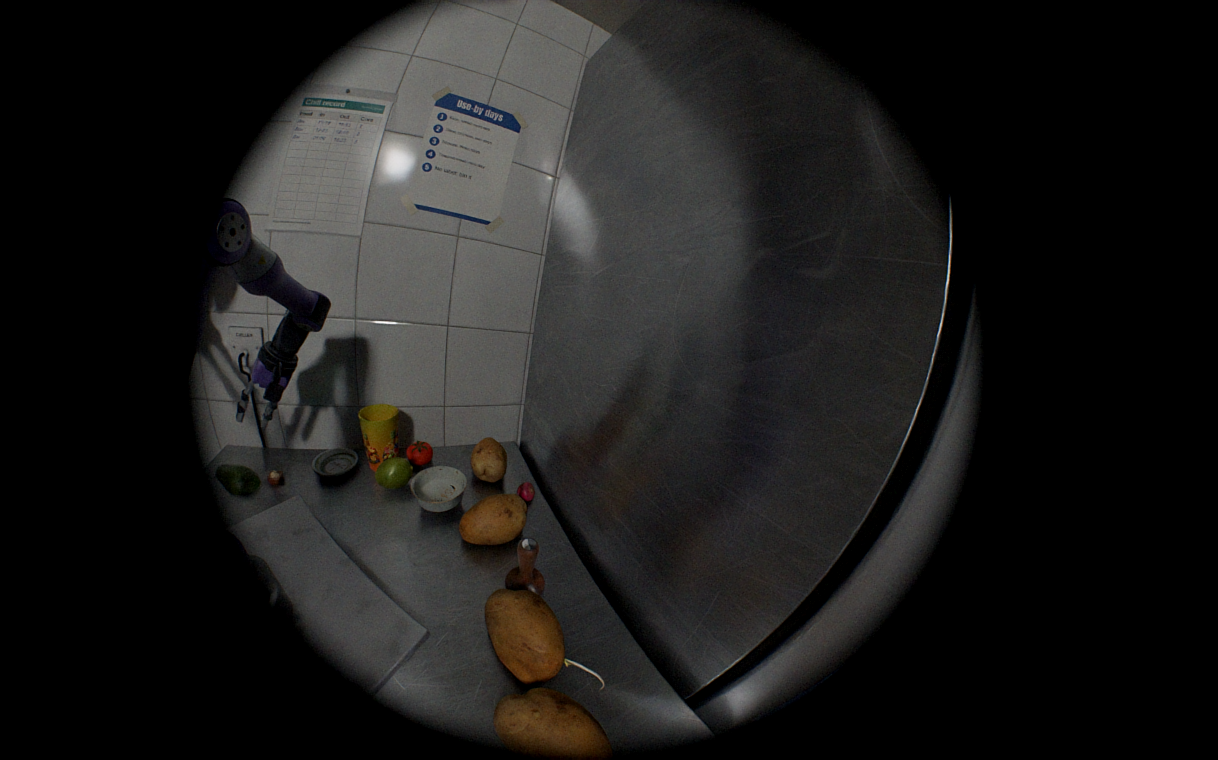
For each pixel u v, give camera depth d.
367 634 0.162
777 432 0.167
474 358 0.592
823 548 0.123
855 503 0.113
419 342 0.519
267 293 0.187
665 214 0.269
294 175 0.287
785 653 0.119
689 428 0.237
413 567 0.281
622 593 0.297
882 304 0.109
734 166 0.192
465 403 0.610
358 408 0.480
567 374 0.458
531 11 0.366
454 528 0.371
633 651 0.229
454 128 0.417
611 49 0.366
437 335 0.535
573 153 0.484
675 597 0.224
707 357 0.224
